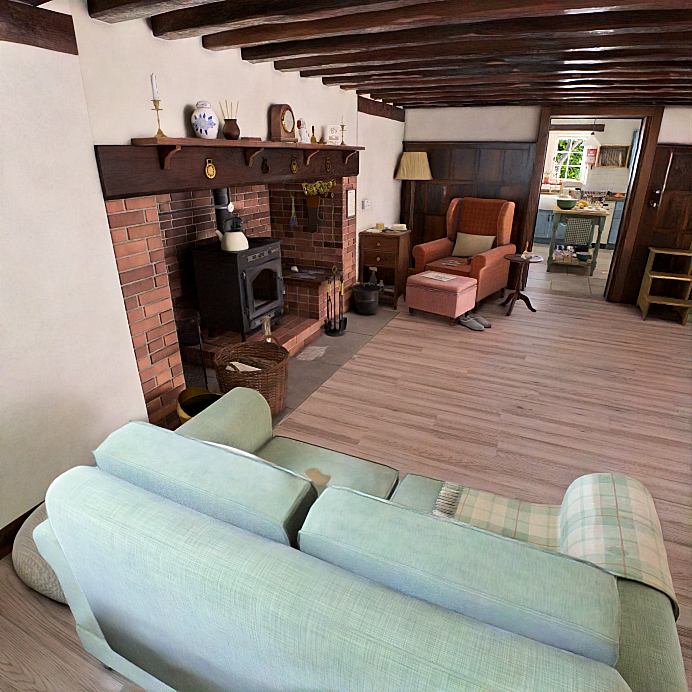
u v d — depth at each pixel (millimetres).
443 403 2931
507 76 3162
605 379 3246
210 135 2270
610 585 691
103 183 1890
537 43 2220
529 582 698
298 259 4562
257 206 4294
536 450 2456
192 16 1875
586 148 8232
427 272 4563
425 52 2447
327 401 2953
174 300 3525
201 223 3648
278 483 911
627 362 3519
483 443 2520
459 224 5120
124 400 2219
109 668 1356
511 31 1965
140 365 2276
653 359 3573
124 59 1887
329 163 3677
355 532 802
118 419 2203
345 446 2495
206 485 920
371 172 4606
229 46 2234
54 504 938
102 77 1812
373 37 2218
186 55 2190
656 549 1057
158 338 2367
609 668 612
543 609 664
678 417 2758
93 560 942
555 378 3262
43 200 1686
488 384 3176
